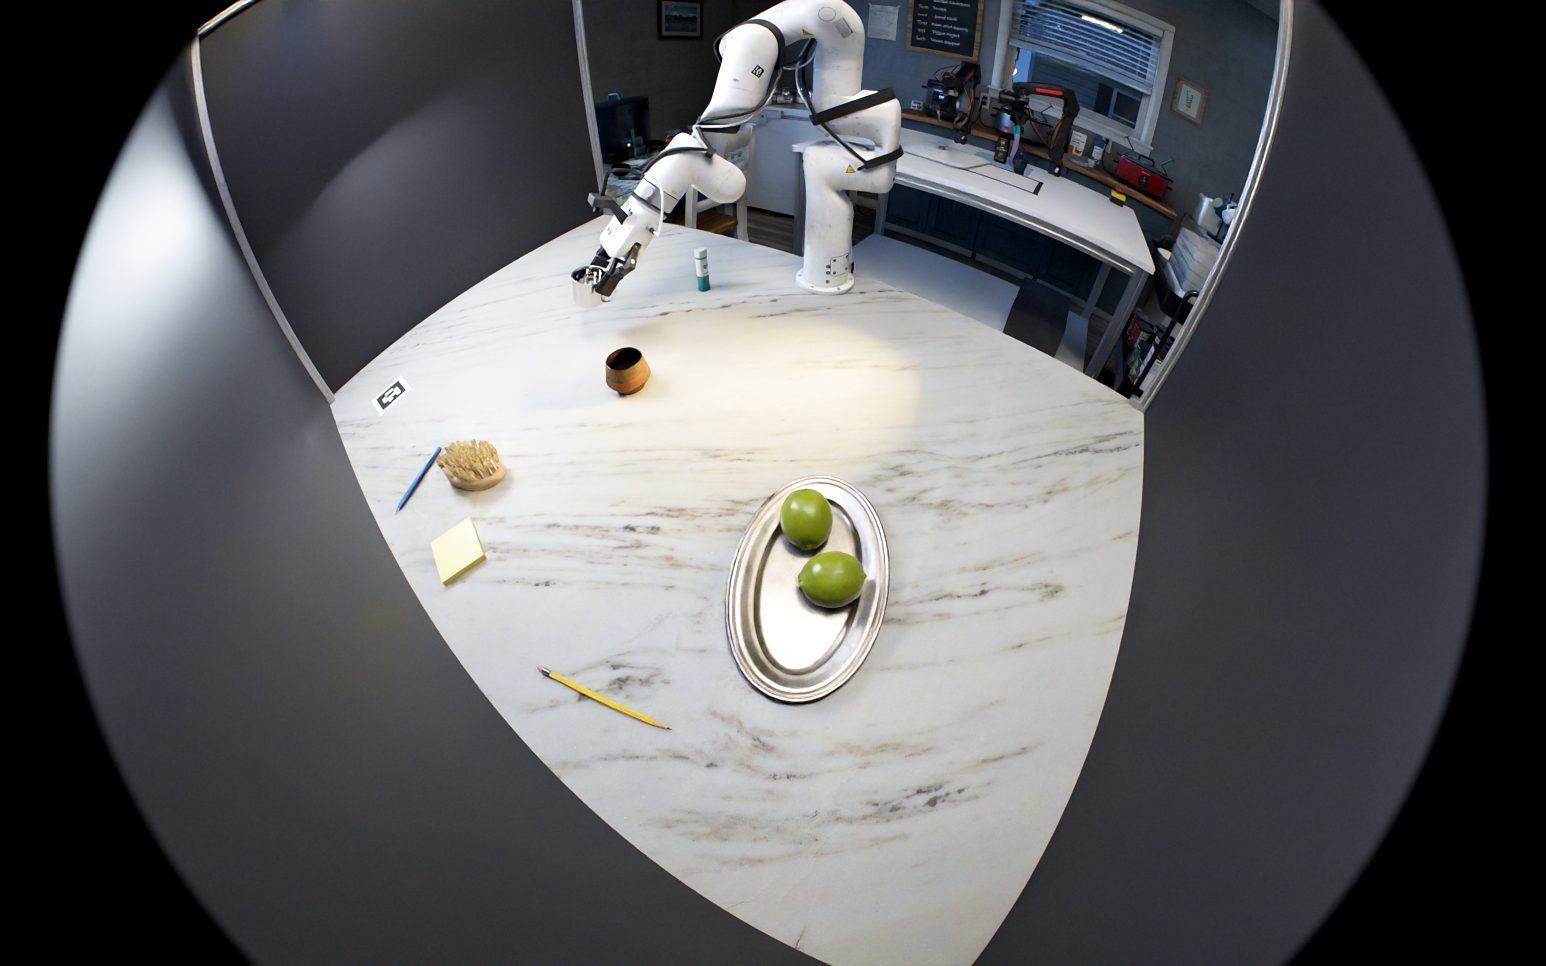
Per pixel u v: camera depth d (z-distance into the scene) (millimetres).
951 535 547
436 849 120
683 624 481
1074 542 532
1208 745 185
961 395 708
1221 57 773
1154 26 959
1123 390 1160
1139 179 1587
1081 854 238
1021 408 692
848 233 810
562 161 1026
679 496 588
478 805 194
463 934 78
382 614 317
